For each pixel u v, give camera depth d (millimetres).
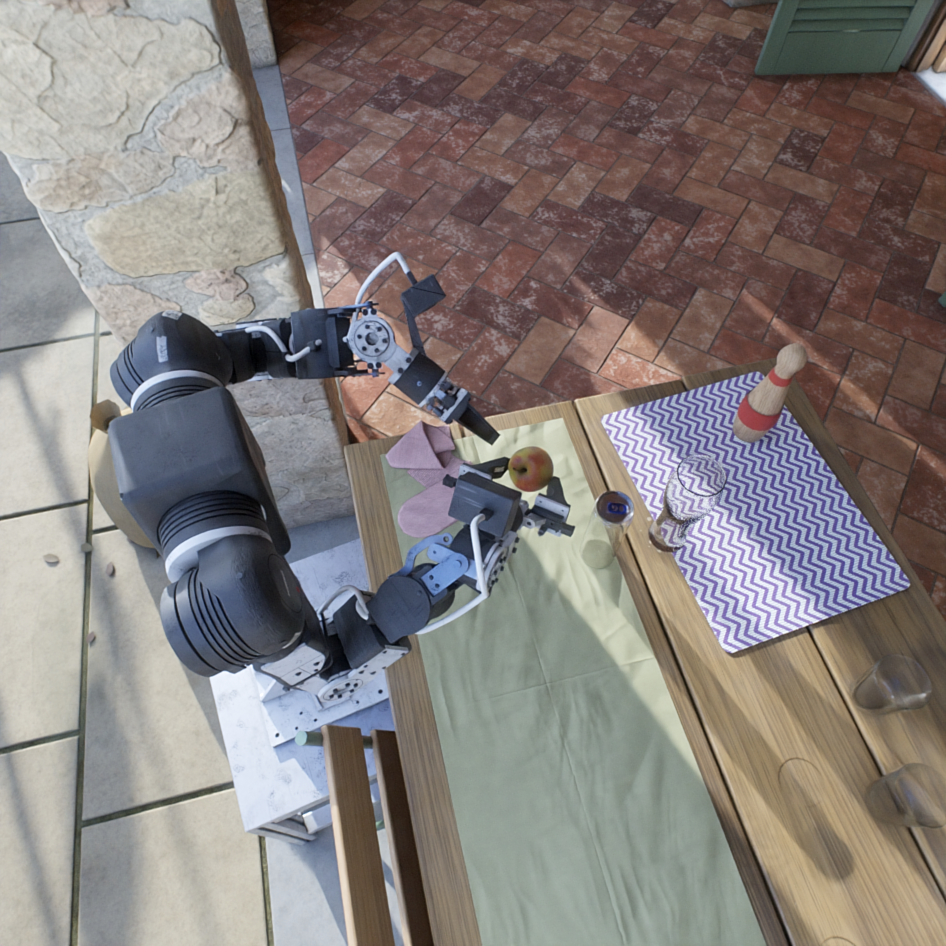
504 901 869
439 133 2932
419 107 3027
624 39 3323
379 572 1095
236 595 584
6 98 875
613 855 895
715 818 918
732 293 2464
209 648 592
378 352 833
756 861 903
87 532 1974
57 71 865
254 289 1236
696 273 2514
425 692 1000
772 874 886
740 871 888
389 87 3105
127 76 889
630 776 943
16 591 1876
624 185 2765
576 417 1251
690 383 1292
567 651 1031
